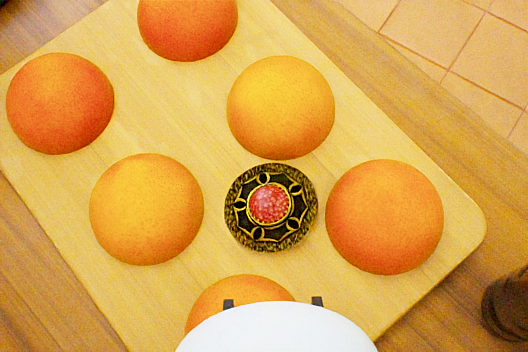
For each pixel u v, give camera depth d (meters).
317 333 0.180
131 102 0.388
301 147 0.359
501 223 0.366
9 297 0.367
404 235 0.319
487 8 1.459
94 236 0.359
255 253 0.350
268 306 0.195
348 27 0.419
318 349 0.171
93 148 0.379
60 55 0.374
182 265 0.350
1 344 0.358
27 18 0.438
